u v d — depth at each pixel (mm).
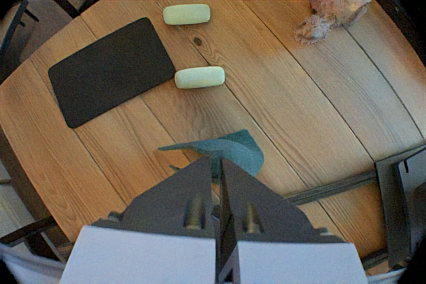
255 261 59
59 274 61
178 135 388
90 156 386
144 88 391
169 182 93
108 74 393
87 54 396
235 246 66
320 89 396
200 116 391
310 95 394
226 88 395
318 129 389
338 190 360
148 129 389
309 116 391
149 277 53
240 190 94
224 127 389
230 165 117
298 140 388
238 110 392
